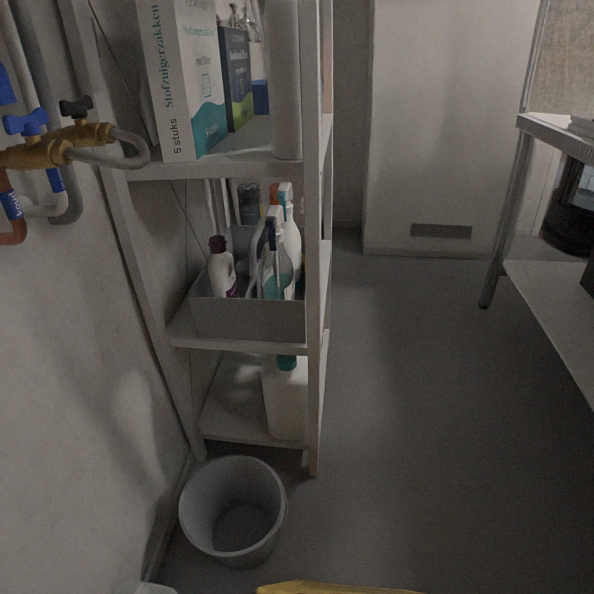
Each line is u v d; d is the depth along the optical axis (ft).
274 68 1.599
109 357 2.118
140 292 2.310
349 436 3.623
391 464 3.337
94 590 1.887
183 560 2.699
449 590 2.414
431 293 5.541
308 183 1.762
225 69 2.311
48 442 1.604
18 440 1.423
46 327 1.601
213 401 3.657
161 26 1.561
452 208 5.804
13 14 1.086
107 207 2.028
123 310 2.257
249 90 2.902
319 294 2.126
